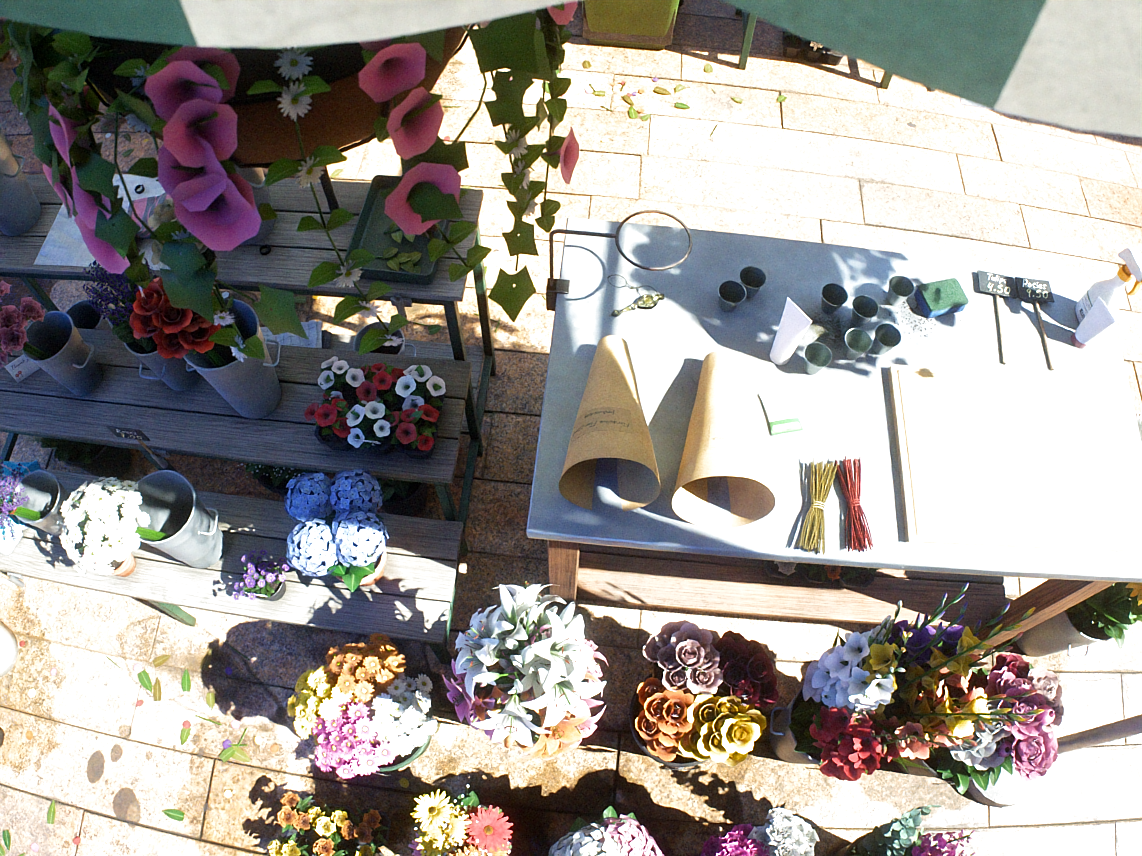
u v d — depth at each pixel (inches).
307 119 19.33
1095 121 8.76
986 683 65.11
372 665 64.55
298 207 72.75
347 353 77.25
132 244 20.84
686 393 60.68
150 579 76.95
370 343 24.53
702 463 52.31
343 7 8.75
